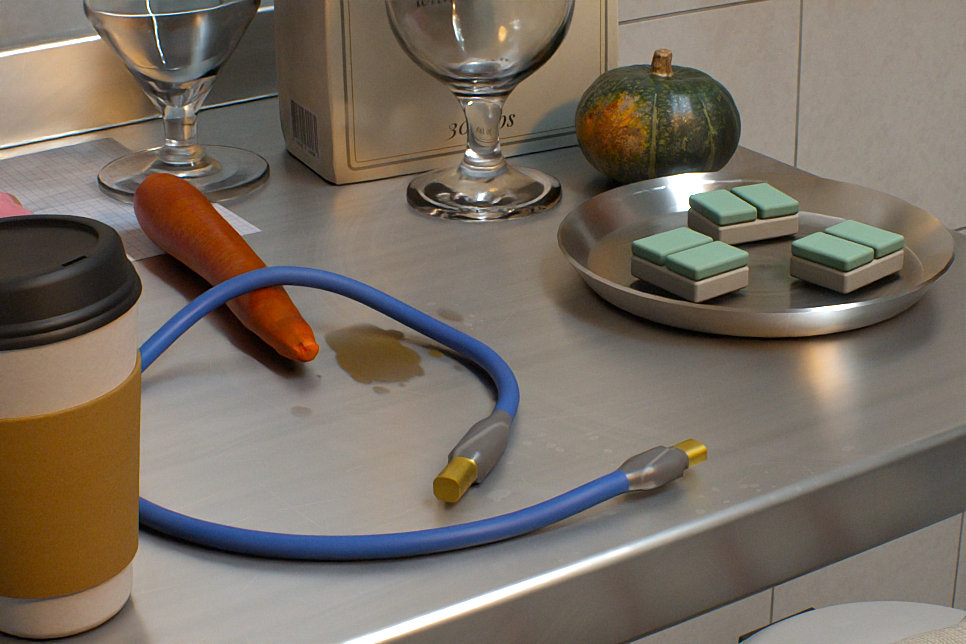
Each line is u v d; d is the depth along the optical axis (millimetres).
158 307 704
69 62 899
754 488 562
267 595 510
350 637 490
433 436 599
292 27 838
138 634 492
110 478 473
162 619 499
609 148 803
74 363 451
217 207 808
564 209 798
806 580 1359
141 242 770
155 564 526
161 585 515
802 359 649
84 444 461
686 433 598
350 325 685
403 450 590
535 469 577
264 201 815
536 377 640
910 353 652
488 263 740
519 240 764
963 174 1305
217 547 531
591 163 822
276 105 955
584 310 694
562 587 520
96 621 491
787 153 1203
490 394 628
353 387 635
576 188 823
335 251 756
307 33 821
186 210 732
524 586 514
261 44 953
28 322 441
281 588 513
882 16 1209
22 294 439
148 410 621
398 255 751
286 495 564
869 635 1220
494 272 731
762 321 653
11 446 453
